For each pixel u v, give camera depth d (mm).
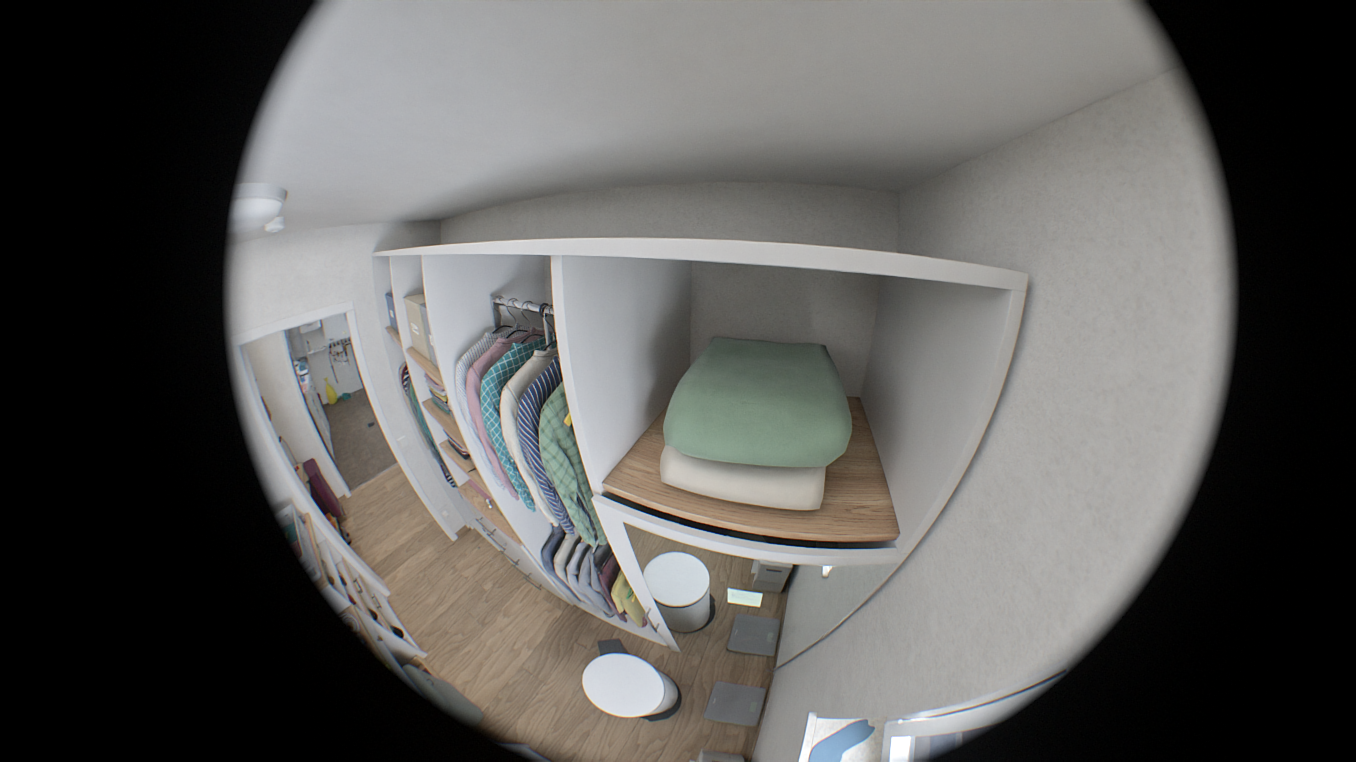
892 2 103
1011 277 212
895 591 285
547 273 1029
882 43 152
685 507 418
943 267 233
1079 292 135
